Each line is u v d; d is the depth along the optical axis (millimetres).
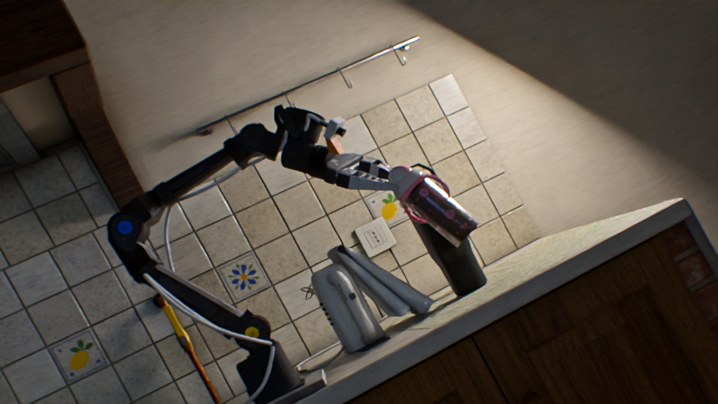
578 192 2212
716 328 1590
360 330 1646
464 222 1372
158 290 1365
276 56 2063
